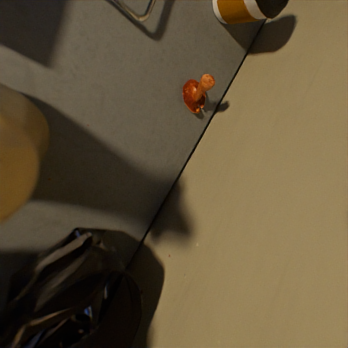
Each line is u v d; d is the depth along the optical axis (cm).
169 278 23.4
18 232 21.2
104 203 25.2
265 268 17.6
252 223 20.4
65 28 21.1
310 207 17.8
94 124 23.5
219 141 30.2
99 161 24.3
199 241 23.4
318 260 15.5
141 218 28.4
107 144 24.6
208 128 33.8
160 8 26.6
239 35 35.6
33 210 21.4
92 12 22.2
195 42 30.4
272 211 19.7
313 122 21.9
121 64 24.5
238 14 28.0
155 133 28.2
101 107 23.7
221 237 21.8
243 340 15.9
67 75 21.5
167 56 28.0
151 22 26.1
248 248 19.4
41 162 21.1
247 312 16.7
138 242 28.6
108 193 25.4
